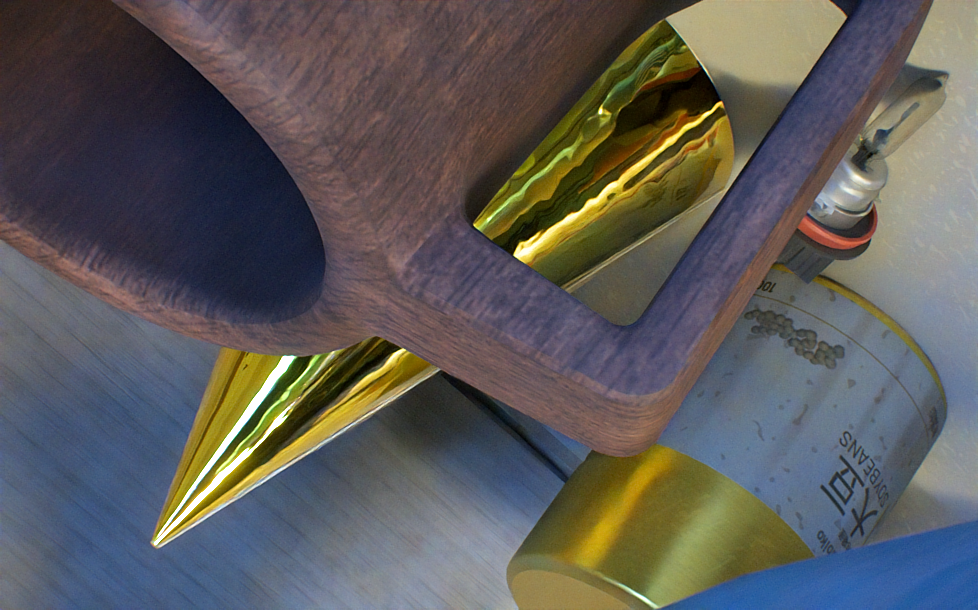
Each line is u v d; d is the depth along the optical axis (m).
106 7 0.377
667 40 0.535
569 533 0.554
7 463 0.612
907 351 0.578
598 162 0.537
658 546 0.544
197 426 0.526
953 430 0.607
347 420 0.535
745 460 0.556
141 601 0.618
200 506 0.521
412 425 0.659
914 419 0.580
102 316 0.630
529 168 0.530
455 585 0.653
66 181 0.366
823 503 0.560
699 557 0.544
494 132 0.315
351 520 0.646
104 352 0.628
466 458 0.663
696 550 0.544
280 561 0.635
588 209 0.541
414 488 0.655
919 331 0.578
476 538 0.659
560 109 0.337
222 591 0.627
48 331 0.624
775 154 0.317
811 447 0.561
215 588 0.626
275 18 0.282
